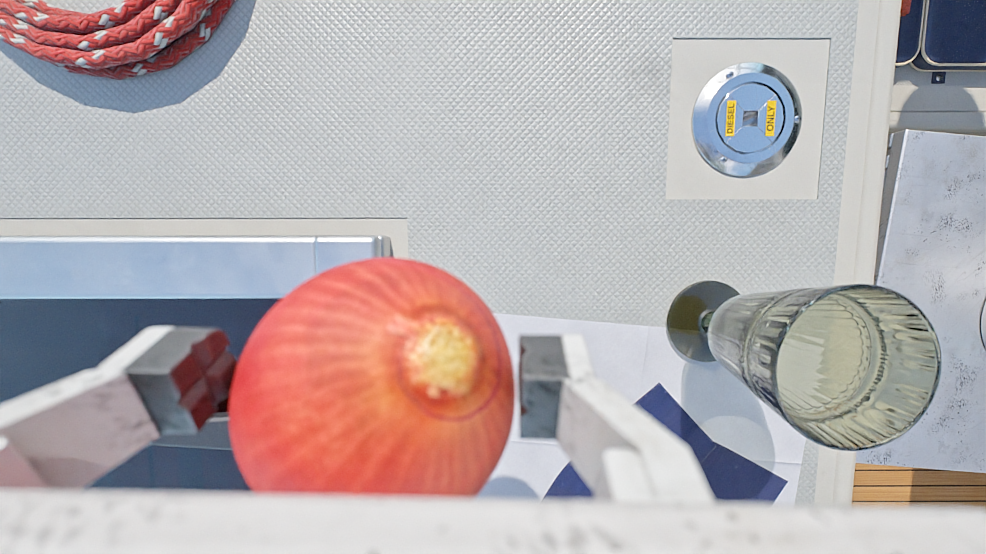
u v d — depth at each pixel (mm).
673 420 371
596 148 346
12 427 69
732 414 372
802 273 359
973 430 492
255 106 342
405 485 78
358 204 351
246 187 349
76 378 79
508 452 375
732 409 372
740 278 359
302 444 76
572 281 359
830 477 381
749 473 377
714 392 370
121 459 84
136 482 557
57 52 307
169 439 302
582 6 334
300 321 83
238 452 85
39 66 337
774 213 353
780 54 340
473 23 335
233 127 343
